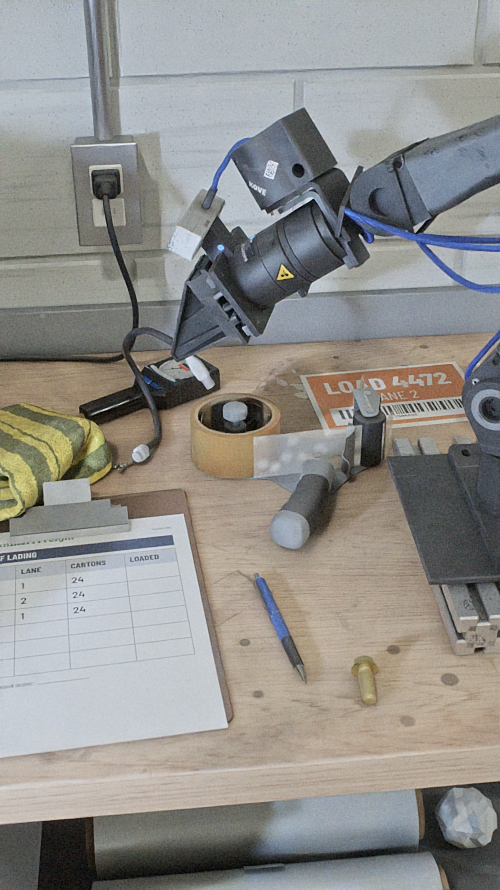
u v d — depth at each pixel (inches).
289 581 37.67
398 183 33.24
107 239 48.48
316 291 53.01
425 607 36.41
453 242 32.06
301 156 34.97
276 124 34.88
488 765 31.58
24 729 31.75
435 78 48.13
